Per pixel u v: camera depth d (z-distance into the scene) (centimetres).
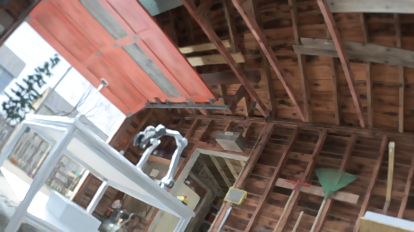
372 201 291.0
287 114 419.3
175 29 469.8
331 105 363.9
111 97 475.6
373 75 305.0
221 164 643.2
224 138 376.3
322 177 341.4
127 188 267.0
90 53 410.2
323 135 361.8
